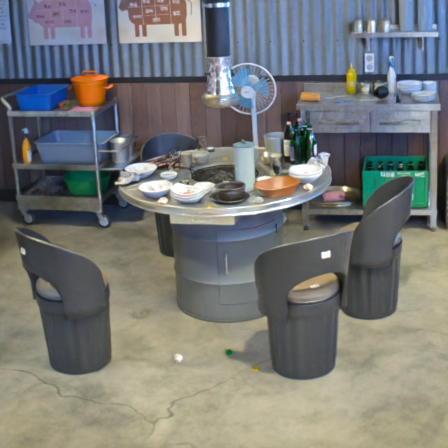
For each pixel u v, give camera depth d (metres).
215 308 3.990
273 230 4.031
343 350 3.662
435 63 5.363
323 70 5.493
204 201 3.737
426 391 3.265
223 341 3.798
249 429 3.056
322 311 3.346
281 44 5.495
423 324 3.872
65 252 3.309
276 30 5.499
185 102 5.679
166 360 3.627
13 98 5.891
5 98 5.413
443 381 3.334
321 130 5.103
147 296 4.331
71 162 5.435
